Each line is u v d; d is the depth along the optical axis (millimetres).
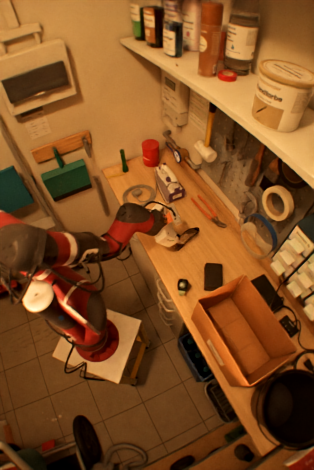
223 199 1201
